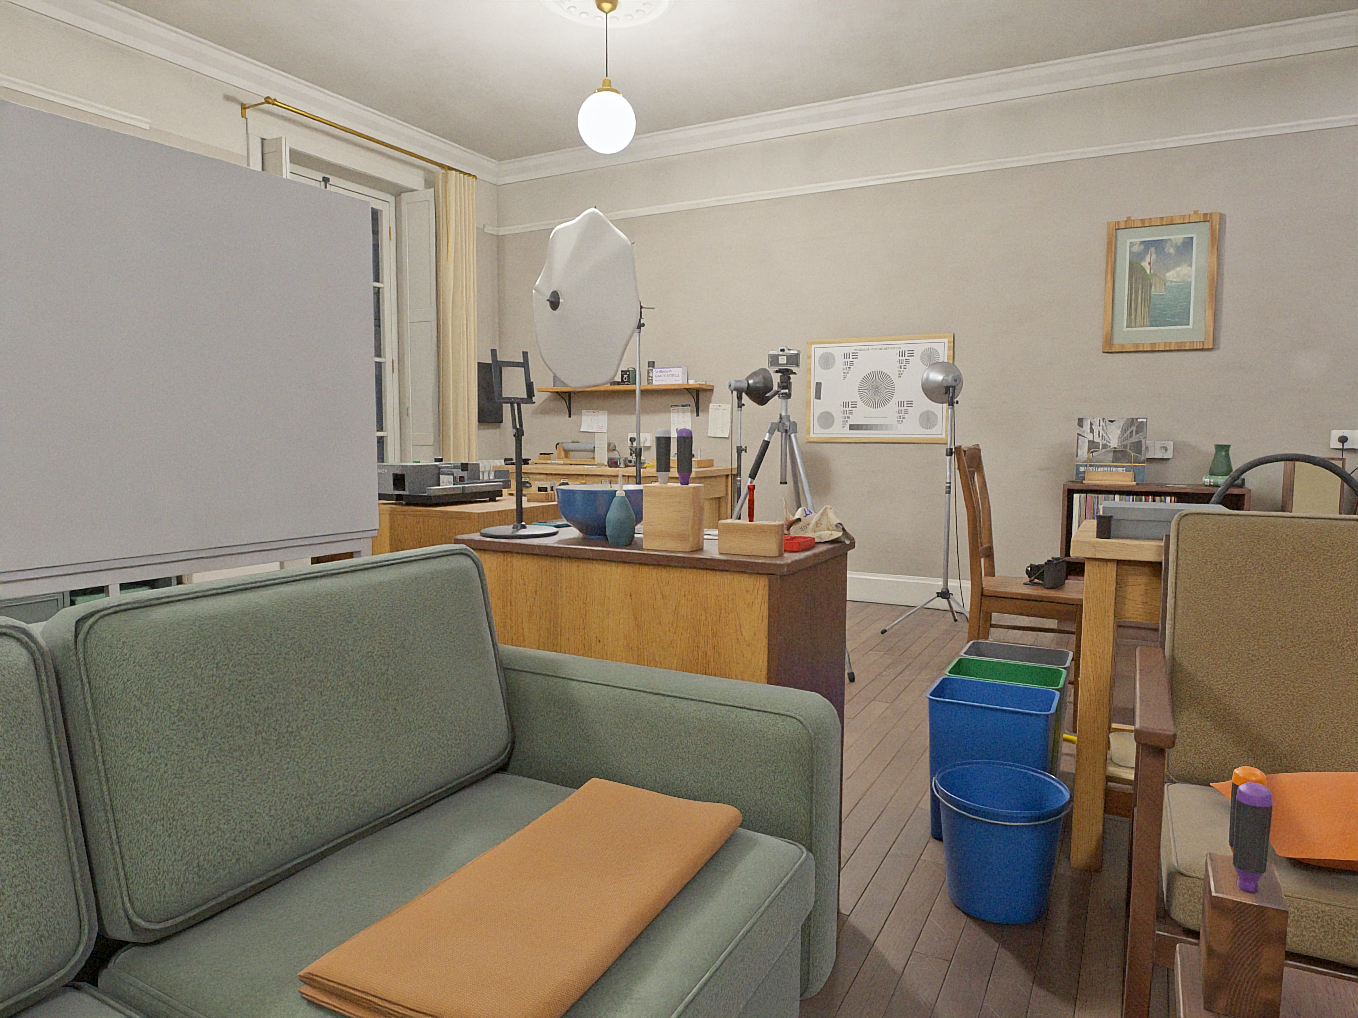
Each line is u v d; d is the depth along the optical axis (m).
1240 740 1.559
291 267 1.881
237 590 1.053
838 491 5.140
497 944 0.868
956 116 4.661
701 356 5.499
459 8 3.819
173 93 4.088
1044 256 4.510
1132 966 1.180
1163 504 1.960
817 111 4.941
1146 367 4.326
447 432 5.422
